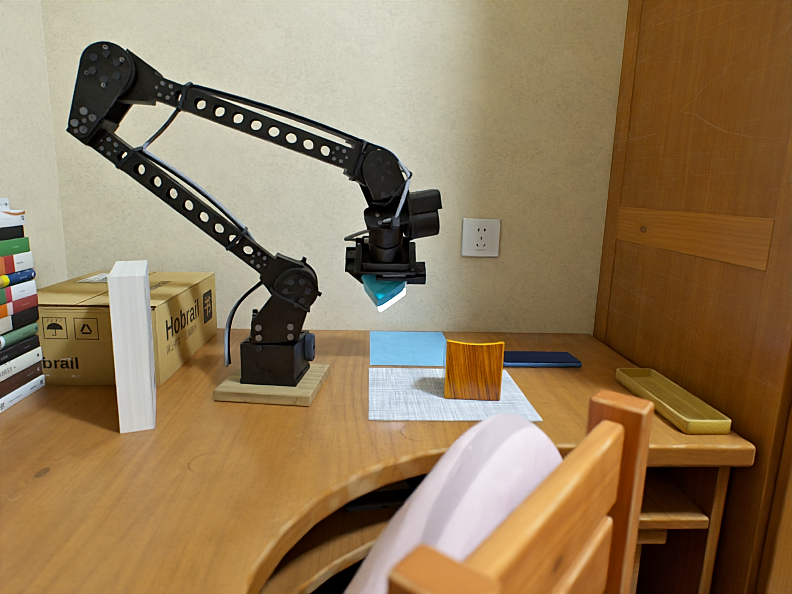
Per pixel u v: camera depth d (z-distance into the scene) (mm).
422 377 938
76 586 440
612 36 1144
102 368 862
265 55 1124
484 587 260
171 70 1122
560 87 1161
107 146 750
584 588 452
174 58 1118
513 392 880
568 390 901
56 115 1131
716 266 830
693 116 895
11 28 999
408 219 839
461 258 1228
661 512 785
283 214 1192
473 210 1207
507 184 1198
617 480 489
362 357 1045
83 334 850
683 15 929
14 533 504
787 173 690
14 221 781
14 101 1011
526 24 1132
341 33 1121
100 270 1155
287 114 838
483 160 1186
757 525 733
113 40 1106
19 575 451
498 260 1233
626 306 1115
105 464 629
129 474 609
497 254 1221
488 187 1198
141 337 694
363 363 1010
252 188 1178
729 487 789
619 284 1147
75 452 655
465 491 388
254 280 1220
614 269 1172
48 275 1128
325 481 606
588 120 1177
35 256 1083
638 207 1072
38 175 1088
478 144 1178
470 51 1138
